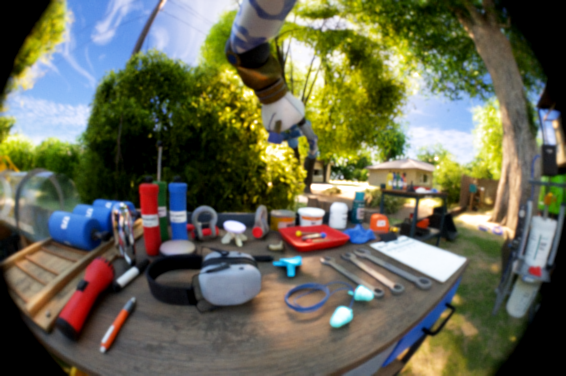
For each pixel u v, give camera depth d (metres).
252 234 0.648
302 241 0.592
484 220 2.742
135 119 1.638
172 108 2.281
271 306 0.264
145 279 0.268
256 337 0.188
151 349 0.118
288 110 0.299
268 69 0.248
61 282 0.110
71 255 0.205
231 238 0.577
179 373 0.099
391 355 0.179
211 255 0.298
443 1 1.994
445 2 1.944
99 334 0.091
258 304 0.267
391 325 0.185
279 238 0.622
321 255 0.486
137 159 2.079
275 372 0.128
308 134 0.336
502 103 1.815
